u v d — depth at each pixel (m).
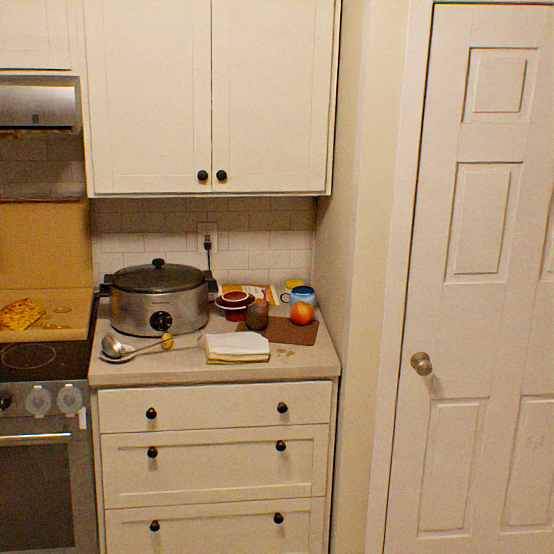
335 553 2.995
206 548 2.982
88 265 3.111
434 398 2.802
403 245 2.558
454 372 2.773
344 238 2.703
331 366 2.748
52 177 3.017
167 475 2.846
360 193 2.494
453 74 2.395
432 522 3.004
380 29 2.321
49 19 2.519
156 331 2.850
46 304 3.083
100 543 2.930
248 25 2.606
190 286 2.848
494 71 2.411
